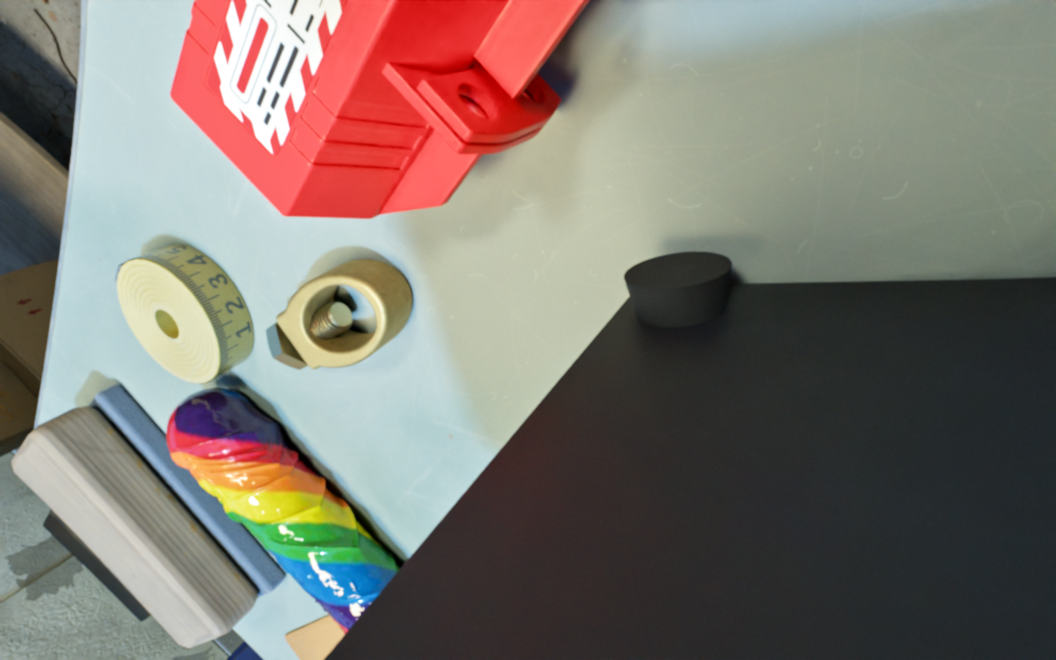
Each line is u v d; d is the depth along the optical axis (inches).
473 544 3.21
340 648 2.78
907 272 5.10
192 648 82.63
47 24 53.41
